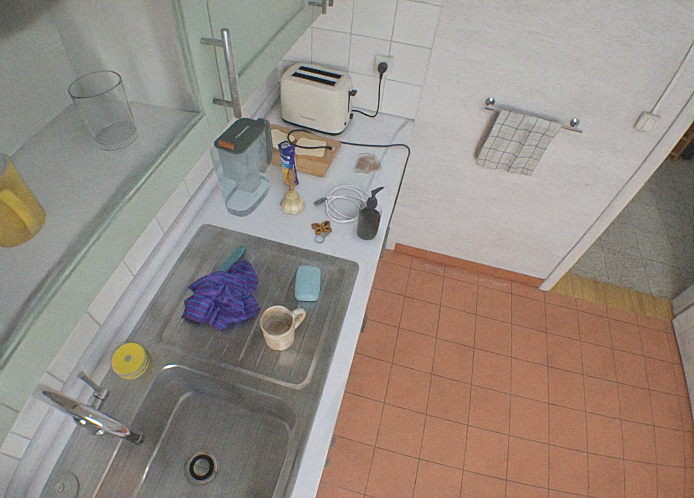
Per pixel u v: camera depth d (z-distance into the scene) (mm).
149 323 938
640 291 2197
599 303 2127
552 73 1267
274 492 730
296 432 805
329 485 1503
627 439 1647
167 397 925
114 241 430
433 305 2062
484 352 1908
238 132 1046
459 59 1329
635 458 1590
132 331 920
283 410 907
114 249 433
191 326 948
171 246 1077
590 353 1928
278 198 1238
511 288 2160
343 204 1239
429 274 2188
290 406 848
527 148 1446
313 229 1165
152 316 951
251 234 1138
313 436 805
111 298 889
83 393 819
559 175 1578
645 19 1032
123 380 845
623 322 2054
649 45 1087
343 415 1683
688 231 2562
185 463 888
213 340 930
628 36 1091
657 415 1719
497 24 1199
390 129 1511
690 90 1138
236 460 904
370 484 1513
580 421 1703
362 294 1032
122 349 859
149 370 865
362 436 1632
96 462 730
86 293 402
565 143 1457
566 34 1155
